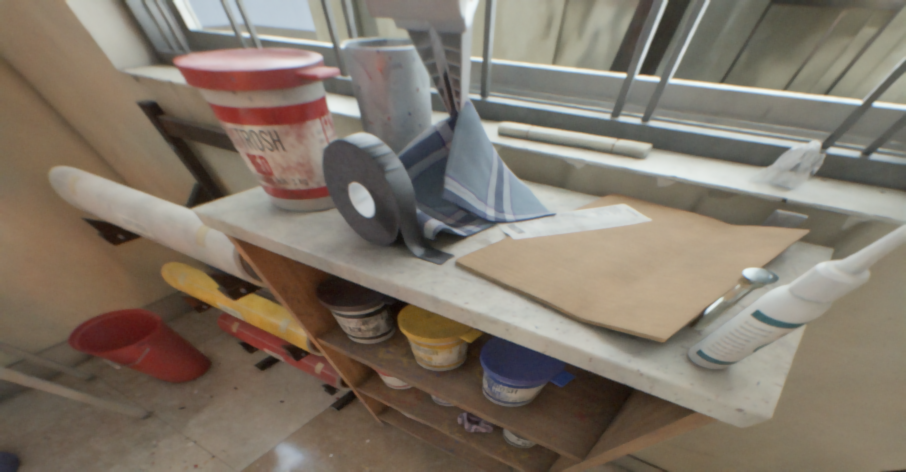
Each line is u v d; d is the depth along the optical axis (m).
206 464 0.943
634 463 0.884
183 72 0.219
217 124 0.550
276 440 0.991
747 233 0.277
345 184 0.235
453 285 0.246
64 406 1.060
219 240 0.443
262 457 0.958
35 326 1.024
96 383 1.117
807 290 0.137
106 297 1.110
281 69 0.214
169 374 1.053
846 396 0.408
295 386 1.115
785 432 0.514
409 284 0.247
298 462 0.949
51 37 0.568
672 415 0.250
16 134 0.778
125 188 0.527
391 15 0.172
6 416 1.036
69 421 1.026
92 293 1.076
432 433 0.923
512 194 0.309
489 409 0.459
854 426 0.441
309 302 0.481
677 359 0.202
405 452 0.970
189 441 0.987
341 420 1.035
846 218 0.269
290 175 0.278
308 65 0.223
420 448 0.978
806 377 0.413
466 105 0.237
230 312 0.744
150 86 0.550
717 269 0.239
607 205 0.318
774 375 0.195
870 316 0.321
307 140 0.259
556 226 0.292
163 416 1.040
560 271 0.249
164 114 0.577
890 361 0.347
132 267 1.110
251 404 1.069
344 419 1.037
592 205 0.318
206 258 0.486
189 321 1.307
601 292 0.234
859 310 0.321
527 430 0.439
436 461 0.954
